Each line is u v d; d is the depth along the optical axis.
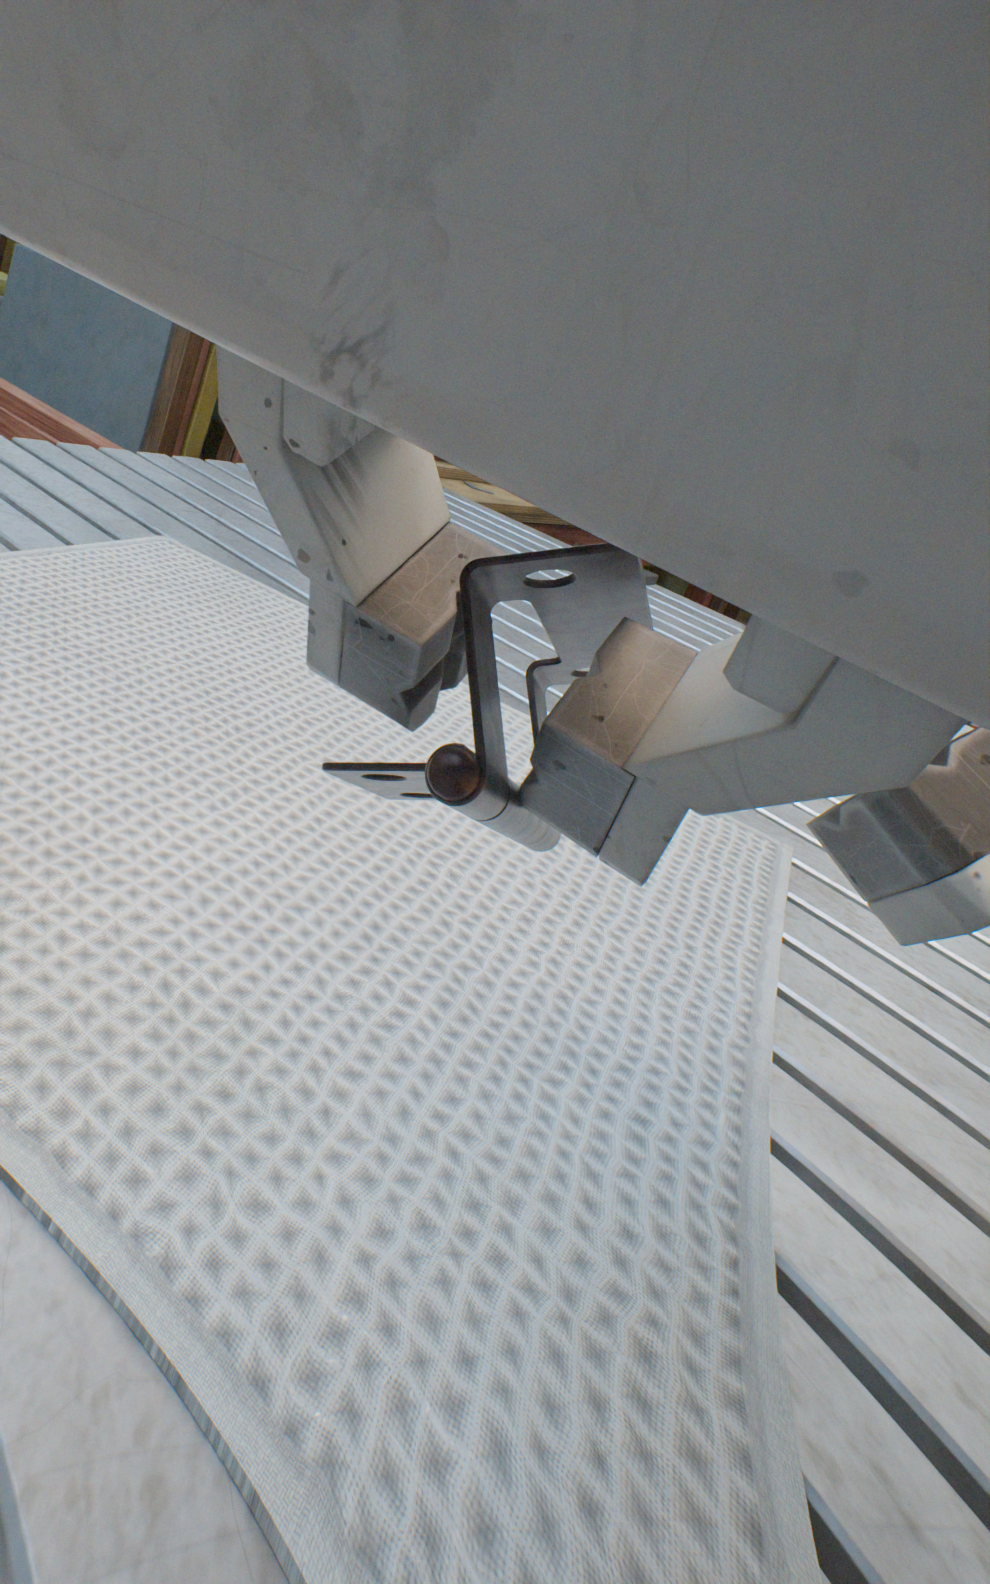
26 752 0.360
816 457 0.050
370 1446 0.190
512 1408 0.204
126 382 2.183
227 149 0.064
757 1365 0.233
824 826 0.110
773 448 0.051
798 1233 0.272
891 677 0.056
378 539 0.100
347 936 0.317
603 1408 0.211
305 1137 0.239
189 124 0.065
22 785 0.339
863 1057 0.356
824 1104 0.324
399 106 0.054
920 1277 0.284
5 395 1.916
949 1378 0.259
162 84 0.064
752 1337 0.238
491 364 0.060
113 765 0.370
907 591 0.051
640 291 0.051
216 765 0.394
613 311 0.053
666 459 0.056
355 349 0.066
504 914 0.359
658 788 0.085
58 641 0.458
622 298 0.052
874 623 0.054
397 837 0.386
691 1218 0.258
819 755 0.071
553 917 0.368
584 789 0.092
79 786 0.350
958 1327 0.272
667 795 0.085
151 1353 0.192
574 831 0.096
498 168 0.053
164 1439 0.184
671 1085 0.301
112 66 0.066
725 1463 0.215
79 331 2.297
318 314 0.066
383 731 0.477
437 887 0.361
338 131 0.058
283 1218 0.219
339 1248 0.217
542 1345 0.216
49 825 0.323
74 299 2.310
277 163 0.062
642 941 0.372
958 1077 0.368
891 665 0.055
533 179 0.052
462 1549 0.186
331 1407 0.193
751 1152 0.288
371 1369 0.200
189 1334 0.194
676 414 0.054
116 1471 0.180
